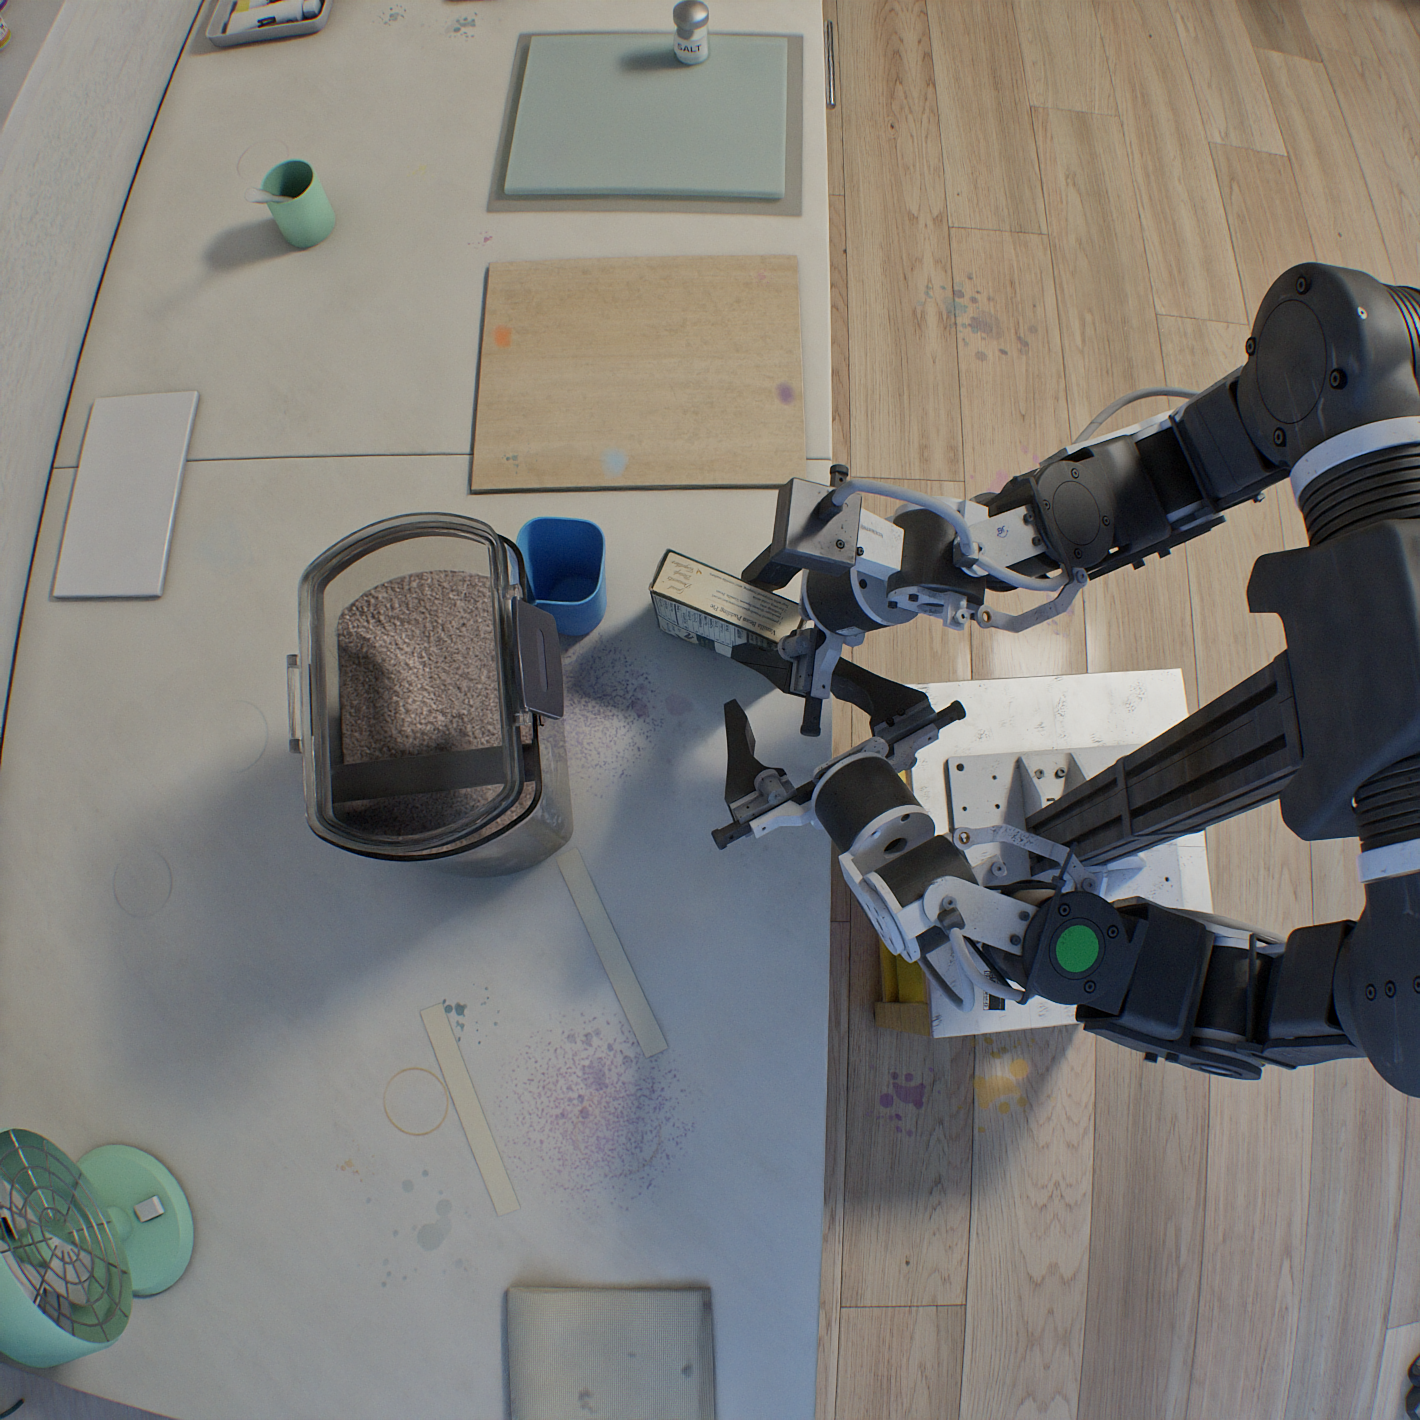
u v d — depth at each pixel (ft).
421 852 2.330
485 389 3.079
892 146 6.355
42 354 3.001
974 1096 5.143
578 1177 2.626
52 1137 2.644
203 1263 2.572
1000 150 6.349
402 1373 2.511
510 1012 2.719
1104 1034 2.152
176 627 2.960
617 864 2.798
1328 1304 4.823
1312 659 1.705
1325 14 6.745
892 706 2.421
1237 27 6.661
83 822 2.840
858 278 6.134
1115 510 2.212
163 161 3.348
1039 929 2.032
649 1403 2.472
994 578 2.318
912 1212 5.026
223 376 3.136
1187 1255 4.927
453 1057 2.693
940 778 3.918
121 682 2.927
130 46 3.156
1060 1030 5.203
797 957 2.739
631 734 2.871
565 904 2.777
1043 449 5.880
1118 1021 2.073
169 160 3.348
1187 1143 5.057
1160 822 2.617
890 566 2.080
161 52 3.382
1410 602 1.421
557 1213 2.606
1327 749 1.670
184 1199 2.590
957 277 6.132
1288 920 5.294
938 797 3.903
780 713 2.877
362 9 3.482
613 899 2.778
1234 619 5.653
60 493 3.066
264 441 3.082
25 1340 1.862
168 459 3.050
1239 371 1.993
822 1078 2.672
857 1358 4.866
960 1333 4.881
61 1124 2.652
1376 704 1.515
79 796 2.856
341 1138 2.650
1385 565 1.462
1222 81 6.521
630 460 3.021
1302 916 5.296
